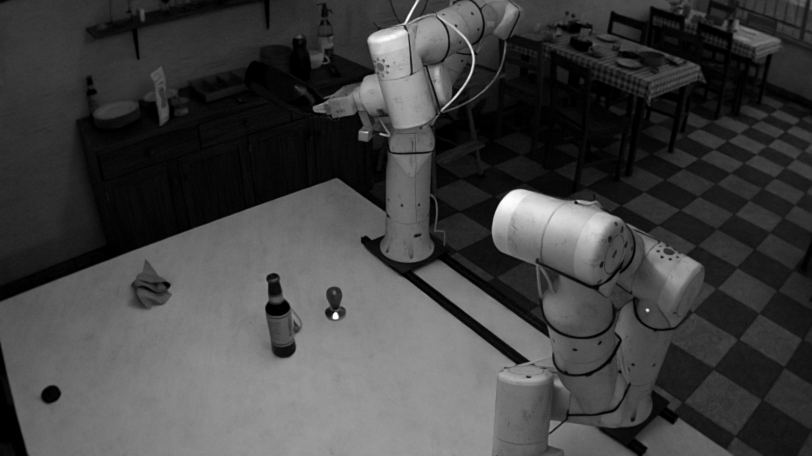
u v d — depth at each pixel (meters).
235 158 3.023
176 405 1.305
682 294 1.052
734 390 2.506
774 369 2.601
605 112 4.088
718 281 3.217
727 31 5.373
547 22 4.899
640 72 3.962
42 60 2.532
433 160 3.786
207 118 2.805
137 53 2.861
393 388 1.396
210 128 2.847
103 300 1.601
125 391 1.323
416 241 1.762
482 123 4.229
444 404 1.357
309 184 3.405
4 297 2.832
